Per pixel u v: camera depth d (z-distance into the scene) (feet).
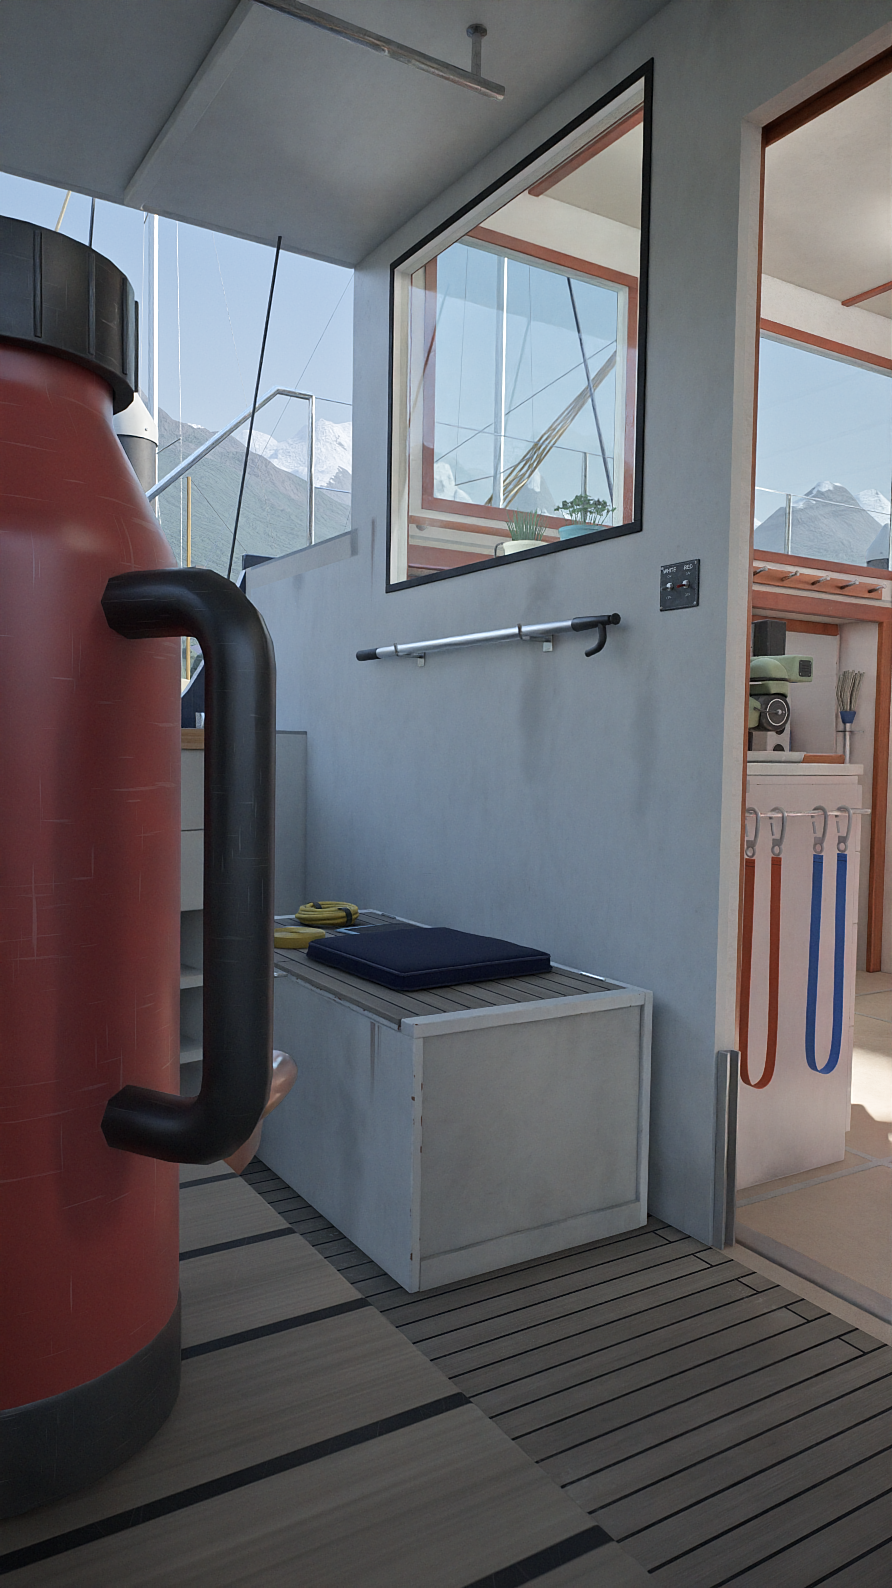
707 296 6.306
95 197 8.978
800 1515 4.134
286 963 7.238
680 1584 3.781
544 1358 5.175
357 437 10.181
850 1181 7.389
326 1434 0.802
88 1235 0.728
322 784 10.941
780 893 6.983
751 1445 4.549
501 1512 0.723
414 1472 0.762
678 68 6.487
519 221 10.969
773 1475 4.361
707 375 6.313
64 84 7.454
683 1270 6.078
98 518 0.718
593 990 6.570
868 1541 4.003
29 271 0.705
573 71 7.221
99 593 0.712
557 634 7.572
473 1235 6.001
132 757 0.742
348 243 9.735
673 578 6.556
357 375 10.166
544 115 7.630
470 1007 6.085
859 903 14.682
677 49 6.492
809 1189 7.242
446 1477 0.757
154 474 24.851
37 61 7.207
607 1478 4.327
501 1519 0.717
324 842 10.917
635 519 6.839
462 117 7.767
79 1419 0.727
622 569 6.975
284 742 11.131
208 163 8.435
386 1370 0.886
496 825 8.255
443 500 10.636
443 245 9.049
